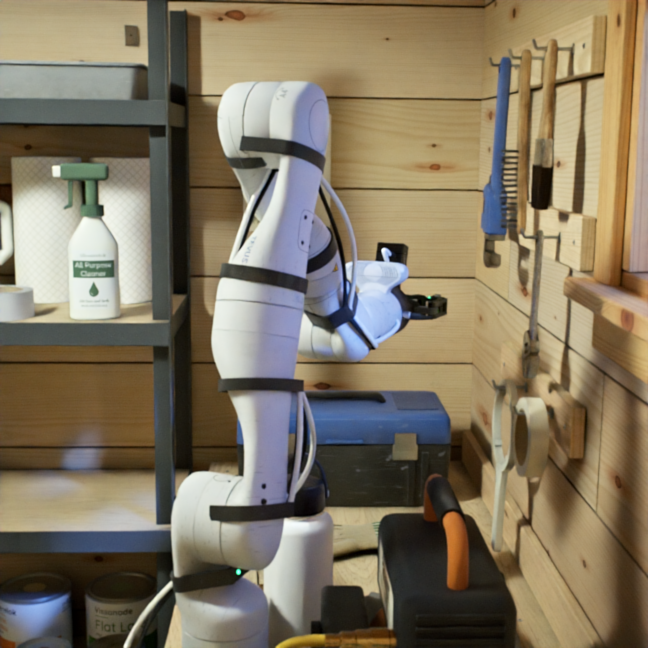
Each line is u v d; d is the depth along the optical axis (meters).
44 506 1.972
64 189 1.978
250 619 1.056
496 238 1.656
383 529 1.155
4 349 2.158
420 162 2.137
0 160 2.093
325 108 1.090
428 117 2.122
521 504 1.740
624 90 1.182
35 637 2.080
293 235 1.059
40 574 2.199
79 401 2.184
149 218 2.001
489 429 2.022
